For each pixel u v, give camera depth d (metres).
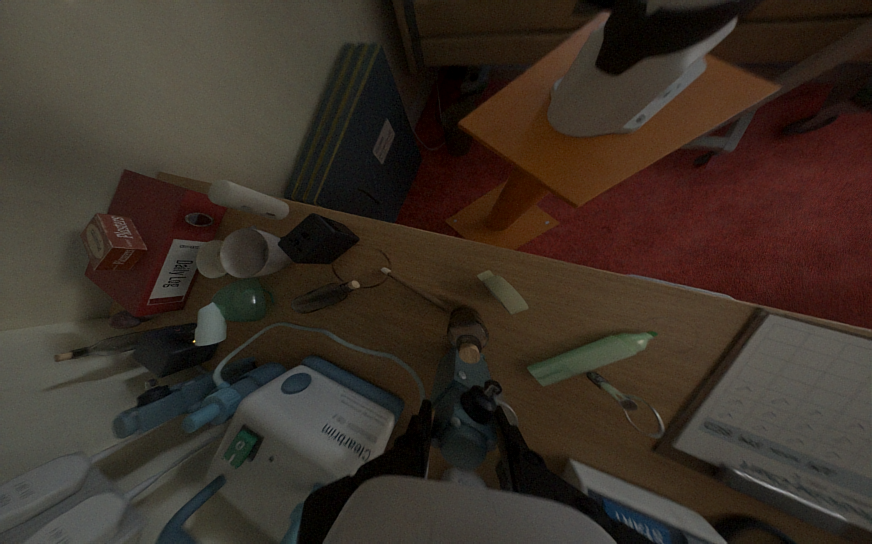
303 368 0.227
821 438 0.144
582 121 0.271
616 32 0.186
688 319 0.169
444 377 0.162
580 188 0.289
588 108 0.253
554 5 0.536
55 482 0.157
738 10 0.158
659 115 0.269
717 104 0.254
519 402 0.199
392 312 0.238
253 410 0.167
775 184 0.766
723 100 0.253
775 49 0.511
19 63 0.248
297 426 0.162
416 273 0.233
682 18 0.159
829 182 0.730
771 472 0.149
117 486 0.186
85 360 0.300
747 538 0.154
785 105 0.769
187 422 0.167
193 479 0.204
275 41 0.456
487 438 0.107
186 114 0.385
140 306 0.285
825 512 0.136
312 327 0.267
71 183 0.311
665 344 0.172
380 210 0.941
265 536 0.179
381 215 0.972
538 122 0.308
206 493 0.156
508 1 0.551
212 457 0.225
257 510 0.157
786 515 0.149
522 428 0.197
